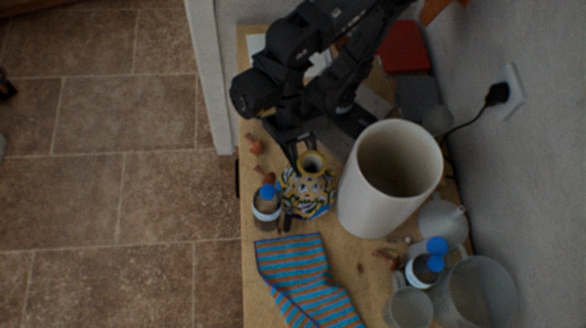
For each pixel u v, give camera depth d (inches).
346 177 31.56
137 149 75.95
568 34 25.47
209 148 76.93
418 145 31.77
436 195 38.75
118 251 68.35
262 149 39.11
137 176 73.84
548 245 28.05
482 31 34.89
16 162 73.50
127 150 75.74
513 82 30.34
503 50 32.12
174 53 85.10
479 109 35.89
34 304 64.27
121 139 76.56
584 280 25.03
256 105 26.95
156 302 65.52
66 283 65.82
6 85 78.71
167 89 81.51
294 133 30.10
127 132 77.21
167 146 76.56
